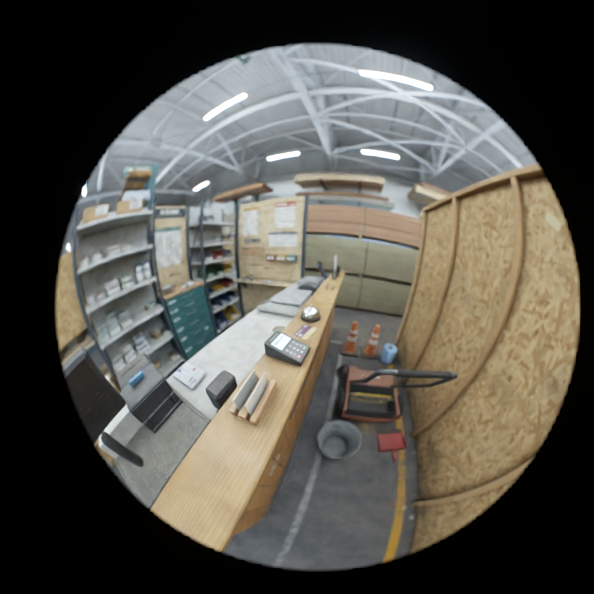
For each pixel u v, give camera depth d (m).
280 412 0.251
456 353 0.740
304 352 0.407
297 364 0.377
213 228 1.801
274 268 2.039
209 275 1.687
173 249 1.222
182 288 1.286
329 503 0.397
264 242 1.919
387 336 2.414
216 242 1.676
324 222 2.718
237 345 0.655
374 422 1.054
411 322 1.682
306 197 1.553
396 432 0.917
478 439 0.240
